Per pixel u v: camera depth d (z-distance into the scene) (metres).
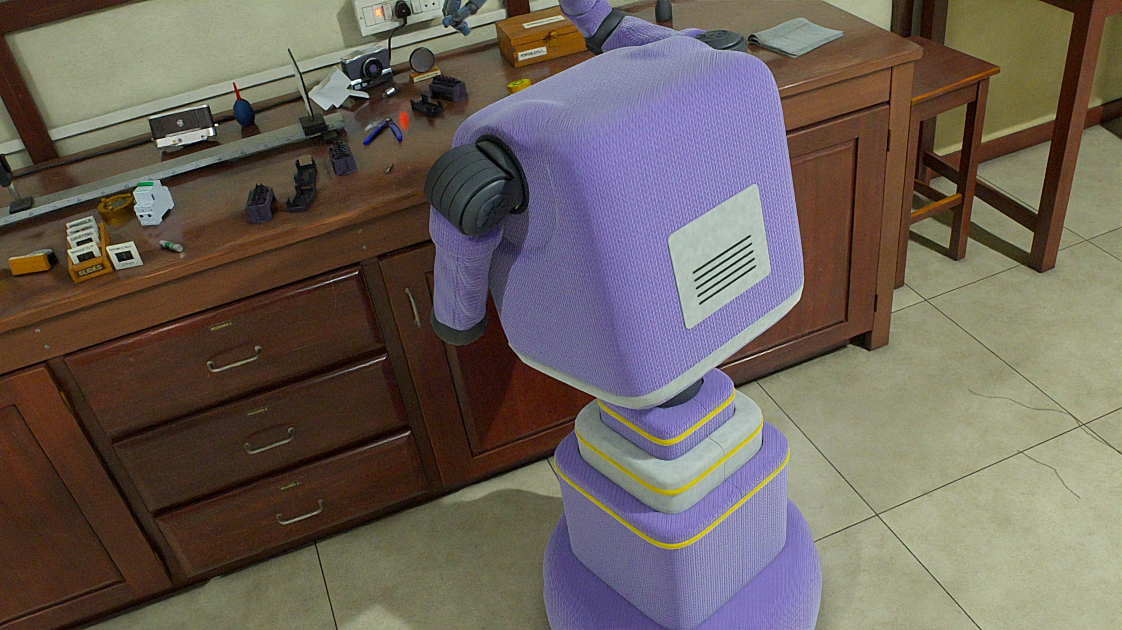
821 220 2.271
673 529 1.631
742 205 1.408
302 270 1.865
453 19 1.587
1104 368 2.443
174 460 1.972
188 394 1.902
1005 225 3.009
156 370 1.847
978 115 2.602
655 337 1.370
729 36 1.546
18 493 1.877
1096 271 2.766
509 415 2.241
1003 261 2.861
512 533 2.264
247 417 1.981
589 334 1.384
